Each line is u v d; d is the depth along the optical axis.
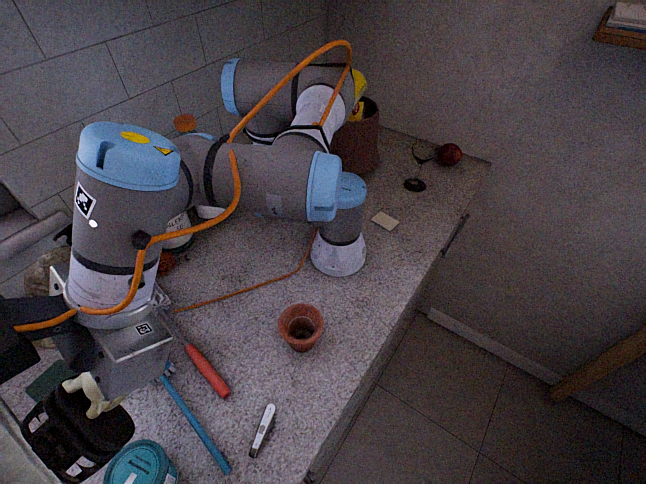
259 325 0.663
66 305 0.267
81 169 0.216
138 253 0.239
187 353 0.625
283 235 0.823
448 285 1.470
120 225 0.231
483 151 1.018
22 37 0.489
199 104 0.789
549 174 0.950
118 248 0.240
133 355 0.268
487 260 1.263
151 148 0.226
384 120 1.148
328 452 1.071
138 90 0.659
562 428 1.351
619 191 0.877
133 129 0.241
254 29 0.825
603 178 0.880
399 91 1.054
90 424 0.341
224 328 0.658
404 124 1.114
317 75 0.426
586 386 1.368
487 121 0.958
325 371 0.603
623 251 0.964
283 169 0.283
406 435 1.335
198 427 0.525
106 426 0.354
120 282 0.257
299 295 0.709
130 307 0.279
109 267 0.247
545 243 1.086
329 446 1.005
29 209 0.607
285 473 0.502
